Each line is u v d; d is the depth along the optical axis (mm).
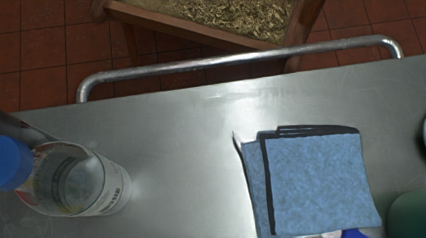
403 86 447
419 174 413
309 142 405
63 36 1466
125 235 388
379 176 411
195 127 426
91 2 1517
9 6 1505
